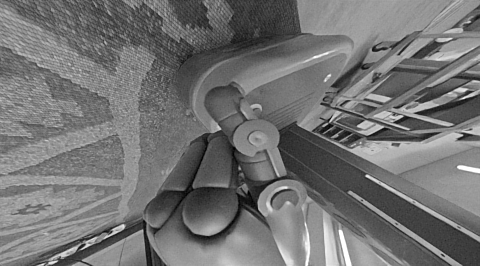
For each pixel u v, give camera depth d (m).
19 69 0.155
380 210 0.218
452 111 0.675
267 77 0.142
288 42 0.186
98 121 0.255
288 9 0.275
